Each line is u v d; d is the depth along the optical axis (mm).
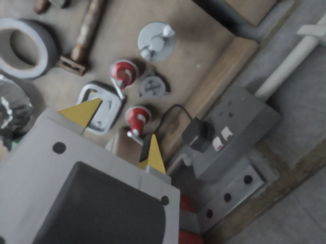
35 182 75
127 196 84
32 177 76
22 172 74
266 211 201
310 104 212
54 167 83
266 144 240
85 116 130
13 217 65
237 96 281
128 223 77
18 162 75
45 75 418
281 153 217
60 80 426
